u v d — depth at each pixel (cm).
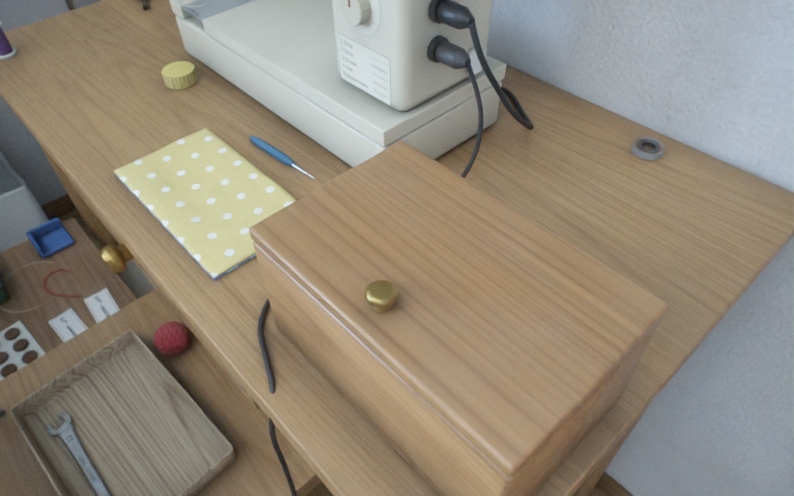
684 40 55.9
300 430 39.2
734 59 53.4
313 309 35.4
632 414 39.3
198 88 70.7
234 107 67.5
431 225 36.7
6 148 148.7
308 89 56.4
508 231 36.1
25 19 136.3
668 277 47.5
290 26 65.1
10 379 77.3
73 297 92.2
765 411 71.5
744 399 73.0
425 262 34.5
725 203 53.5
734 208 53.0
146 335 81.4
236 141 62.7
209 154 60.3
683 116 59.9
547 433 26.9
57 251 99.1
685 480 90.0
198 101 68.6
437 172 40.4
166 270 49.8
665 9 55.8
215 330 45.2
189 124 65.3
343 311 32.2
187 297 47.6
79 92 70.9
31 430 71.5
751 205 53.2
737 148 57.4
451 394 28.4
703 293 46.3
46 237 100.9
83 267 96.7
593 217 52.8
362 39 49.9
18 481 67.6
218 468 65.9
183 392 71.7
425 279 33.6
